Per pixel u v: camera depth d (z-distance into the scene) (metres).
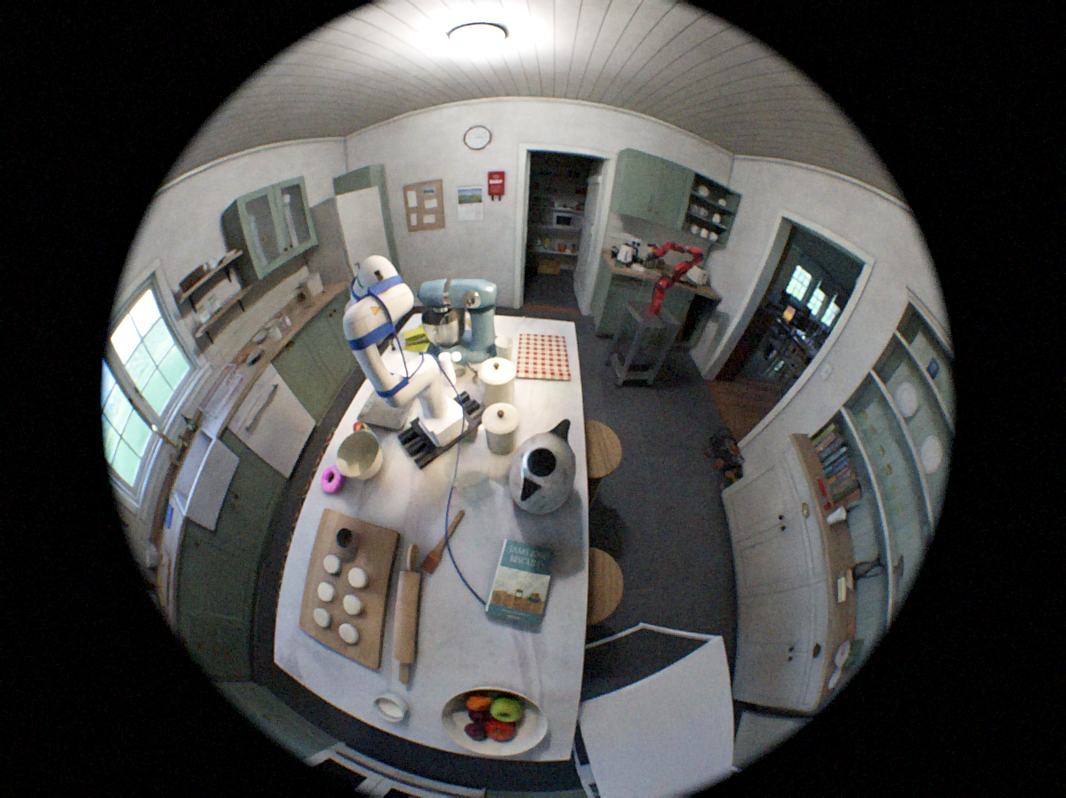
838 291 2.786
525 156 1.683
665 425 2.007
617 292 2.290
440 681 0.304
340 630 0.311
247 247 0.715
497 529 0.614
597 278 2.730
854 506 0.422
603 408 2.103
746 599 0.831
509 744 0.155
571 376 1.024
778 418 1.312
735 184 1.311
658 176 1.460
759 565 0.872
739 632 0.715
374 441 0.701
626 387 2.293
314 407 1.665
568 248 4.020
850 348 0.582
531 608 0.452
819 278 2.984
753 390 2.441
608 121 1.260
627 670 0.768
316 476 0.638
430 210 2.138
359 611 0.371
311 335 1.521
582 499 0.683
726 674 0.286
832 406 0.765
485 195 2.041
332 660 0.252
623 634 0.916
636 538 1.375
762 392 2.435
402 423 0.803
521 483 0.525
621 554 1.308
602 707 0.316
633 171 1.488
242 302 0.966
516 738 0.176
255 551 0.772
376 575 0.464
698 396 2.280
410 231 2.317
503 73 0.659
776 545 0.802
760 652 0.440
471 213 2.197
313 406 1.651
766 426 1.445
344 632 0.311
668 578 1.168
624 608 1.067
